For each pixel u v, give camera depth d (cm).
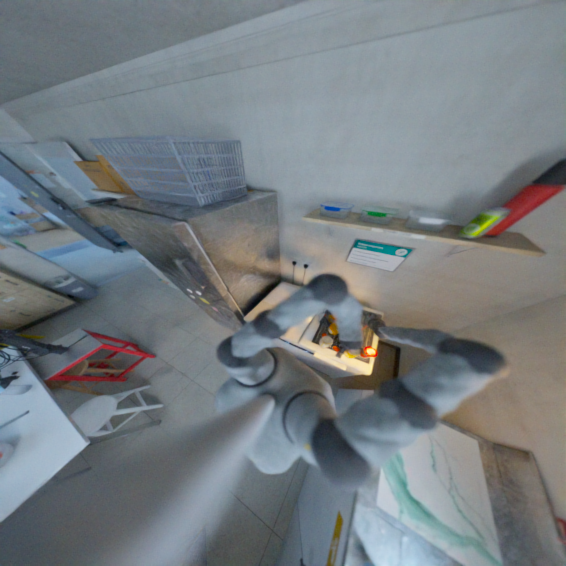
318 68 51.7
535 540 46.6
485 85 42.2
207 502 7.2
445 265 83.2
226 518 95.7
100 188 121.1
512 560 46.9
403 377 33.9
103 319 208.9
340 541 53.5
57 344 119.4
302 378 54.7
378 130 56.5
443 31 39.2
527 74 38.9
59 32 55.3
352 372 100.5
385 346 180.4
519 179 51.6
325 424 33.7
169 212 58.0
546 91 39.5
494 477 58.8
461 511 53.2
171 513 5.3
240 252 84.1
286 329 38.3
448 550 47.9
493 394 75.2
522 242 54.8
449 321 112.1
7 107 138.9
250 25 50.5
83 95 96.5
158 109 84.3
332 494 70.6
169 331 195.1
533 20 34.5
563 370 59.5
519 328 79.5
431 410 28.4
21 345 96.7
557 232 57.1
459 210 63.9
